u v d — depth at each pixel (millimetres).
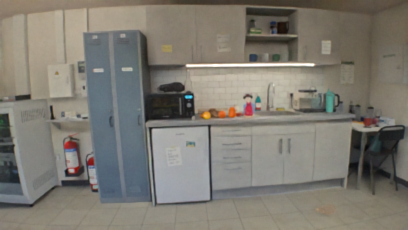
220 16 2276
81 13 2403
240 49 2346
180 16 2235
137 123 2179
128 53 2075
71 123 2570
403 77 2236
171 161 2159
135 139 2200
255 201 2287
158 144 2122
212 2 2465
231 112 2200
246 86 2721
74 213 2055
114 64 2080
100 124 2143
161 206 2228
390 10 2431
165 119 2239
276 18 2612
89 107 2108
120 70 2090
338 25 2418
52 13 2363
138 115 2166
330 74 2818
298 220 1920
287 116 2246
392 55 2338
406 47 2190
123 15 2460
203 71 2641
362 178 2677
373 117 2636
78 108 2555
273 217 1990
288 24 2431
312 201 2228
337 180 2483
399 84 2420
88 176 2532
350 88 2876
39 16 2349
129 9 2457
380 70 2541
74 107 2548
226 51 2334
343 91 2871
